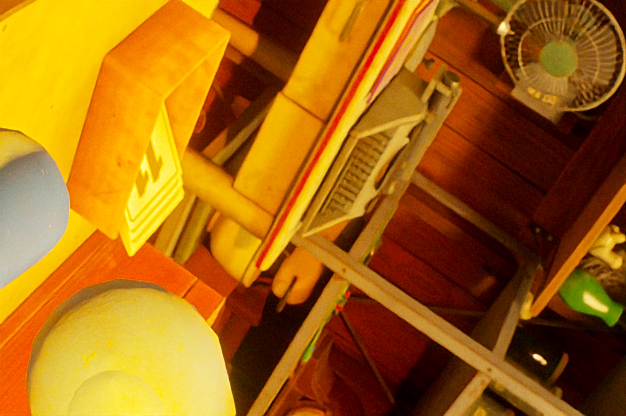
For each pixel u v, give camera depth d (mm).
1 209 141
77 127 588
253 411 2560
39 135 538
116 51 564
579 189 2456
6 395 628
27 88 486
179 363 100
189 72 575
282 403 2720
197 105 648
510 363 2613
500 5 2178
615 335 2621
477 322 2869
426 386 3032
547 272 2422
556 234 2532
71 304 104
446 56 2556
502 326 2340
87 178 618
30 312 681
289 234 2092
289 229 2024
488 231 2615
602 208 2238
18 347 657
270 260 2064
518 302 2427
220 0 2724
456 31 2517
